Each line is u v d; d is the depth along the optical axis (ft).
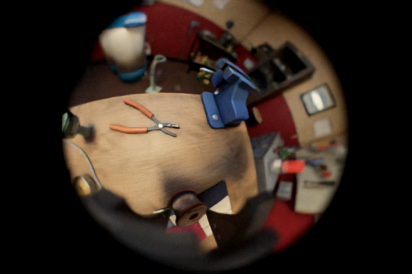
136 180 0.300
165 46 2.842
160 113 0.496
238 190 0.671
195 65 5.256
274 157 1.260
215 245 0.295
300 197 0.412
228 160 0.703
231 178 0.665
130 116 0.372
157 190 0.347
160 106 0.506
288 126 2.577
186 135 0.560
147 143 0.404
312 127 1.483
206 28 2.234
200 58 3.874
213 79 0.724
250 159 0.910
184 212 0.181
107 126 0.263
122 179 0.250
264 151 1.133
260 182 0.930
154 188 0.342
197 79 4.915
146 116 0.437
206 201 0.466
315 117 1.306
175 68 4.173
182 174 0.465
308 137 1.680
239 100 0.632
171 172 0.433
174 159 0.469
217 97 0.720
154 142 0.430
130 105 0.366
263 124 3.846
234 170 0.711
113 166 0.239
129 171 0.293
